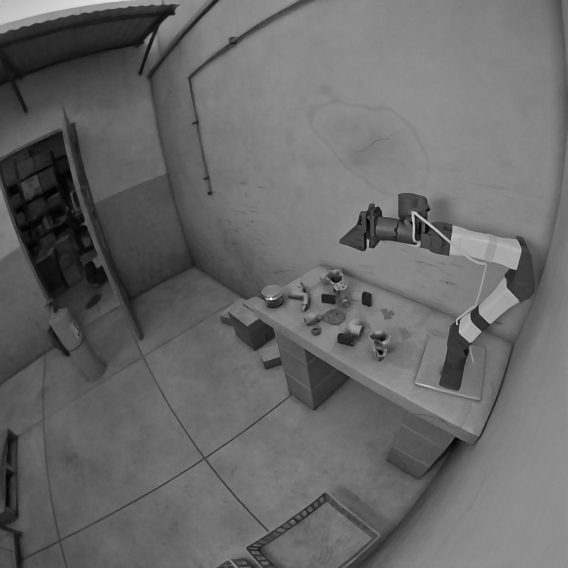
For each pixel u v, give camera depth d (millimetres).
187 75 1400
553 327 296
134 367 1764
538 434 177
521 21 235
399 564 282
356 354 857
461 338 630
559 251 375
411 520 567
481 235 498
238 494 975
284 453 1157
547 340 309
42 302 1868
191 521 837
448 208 751
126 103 1821
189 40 1173
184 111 1662
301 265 1515
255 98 1112
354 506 866
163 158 2367
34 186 3380
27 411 1306
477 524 169
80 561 503
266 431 1279
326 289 1194
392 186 876
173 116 1831
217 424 1336
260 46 889
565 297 270
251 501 942
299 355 1146
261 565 556
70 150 1161
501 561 79
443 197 746
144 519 809
